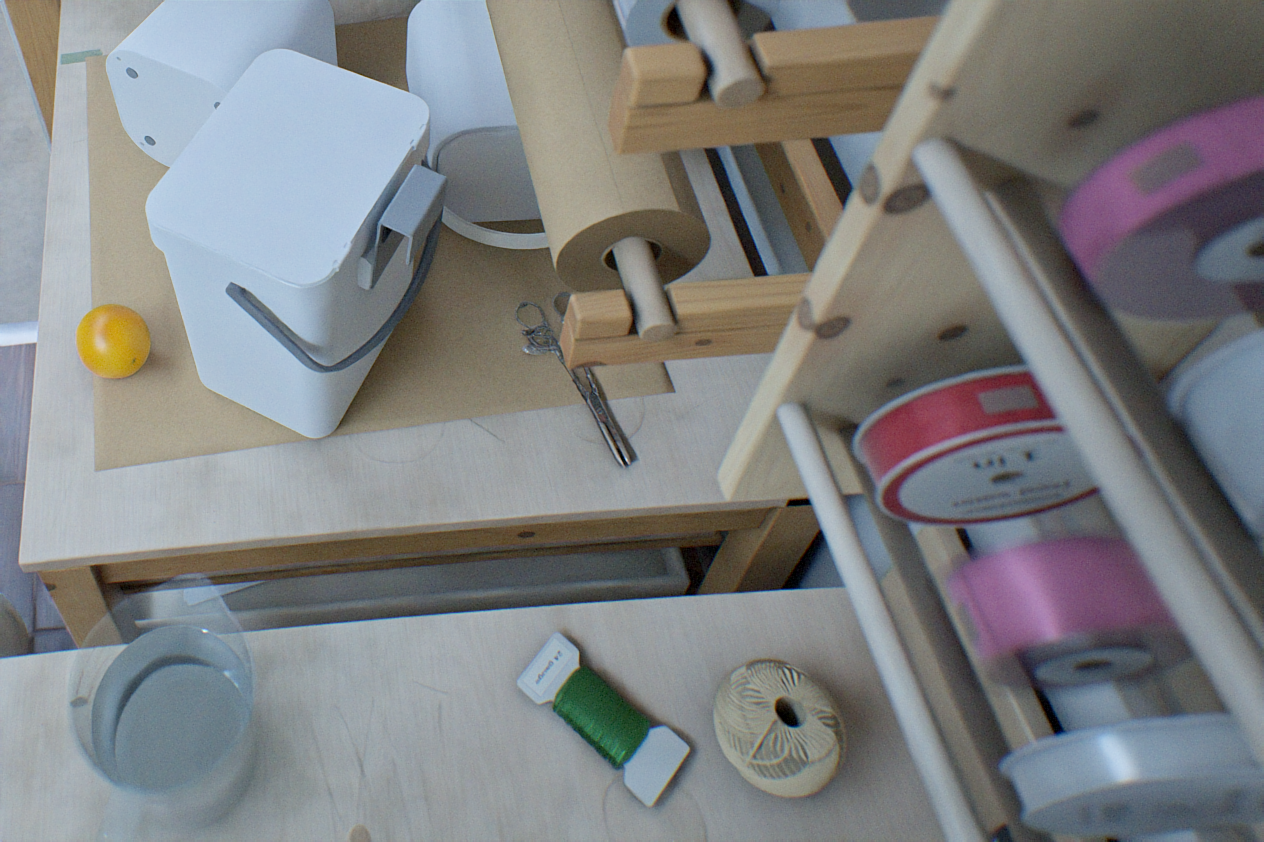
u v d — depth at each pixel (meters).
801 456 0.620
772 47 0.618
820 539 1.107
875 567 1.008
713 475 1.013
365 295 0.969
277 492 1.022
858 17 0.937
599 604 0.952
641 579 1.256
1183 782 0.480
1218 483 0.417
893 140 0.488
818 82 0.622
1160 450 0.427
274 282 0.855
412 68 1.194
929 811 0.860
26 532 1.014
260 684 0.928
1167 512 0.381
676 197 0.818
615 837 0.856
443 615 0.952
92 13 1.409
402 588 1.300
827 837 0.852
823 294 0.564
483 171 1.110
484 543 1.056
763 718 0.834
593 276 0.862
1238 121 0.405
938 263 0.542
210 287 0.924
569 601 1.277
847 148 0.973
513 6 0.963
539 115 0.893
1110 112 0.469
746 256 1.204
